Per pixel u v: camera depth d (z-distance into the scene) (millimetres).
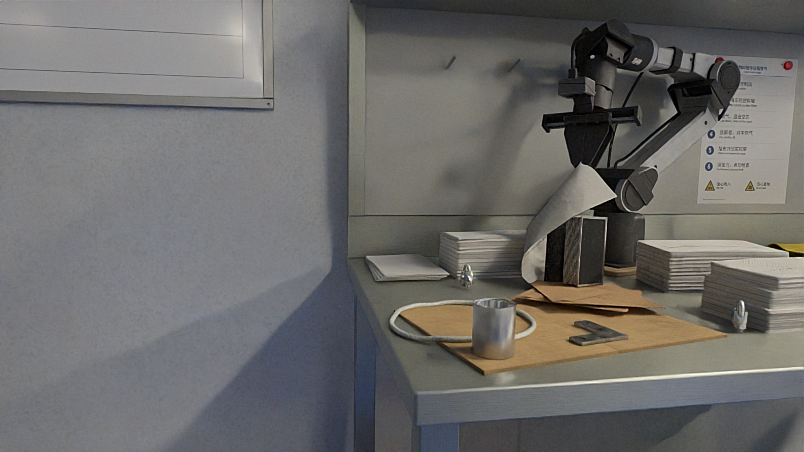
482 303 536
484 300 540
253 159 1029
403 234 1054
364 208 1017
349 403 1116
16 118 951
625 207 927
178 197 1013
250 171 1031
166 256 1021
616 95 1095
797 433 1328
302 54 1024
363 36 982
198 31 978
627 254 954
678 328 617
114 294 1012
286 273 1064
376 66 1004
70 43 944
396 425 1140
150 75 972
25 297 985
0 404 997
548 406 469
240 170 1027
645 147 1007
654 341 571
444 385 460
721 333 601
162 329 1034
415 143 1033
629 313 675
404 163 1033
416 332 601
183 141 1004
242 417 1080
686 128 990
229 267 1043
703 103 1010
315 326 1086
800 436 1330
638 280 881
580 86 812
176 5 967
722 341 585
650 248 845
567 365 509
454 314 660
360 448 1038
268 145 1031
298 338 1082
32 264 981
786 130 1173
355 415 1031
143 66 968
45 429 1016
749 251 799
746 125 1154
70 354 1009
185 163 1009
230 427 1078
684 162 1138
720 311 678
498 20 1035
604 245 831
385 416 1133
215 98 990
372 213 1033
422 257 995
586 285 801
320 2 1020
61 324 1001
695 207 1155
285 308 1071
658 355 539
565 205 817
